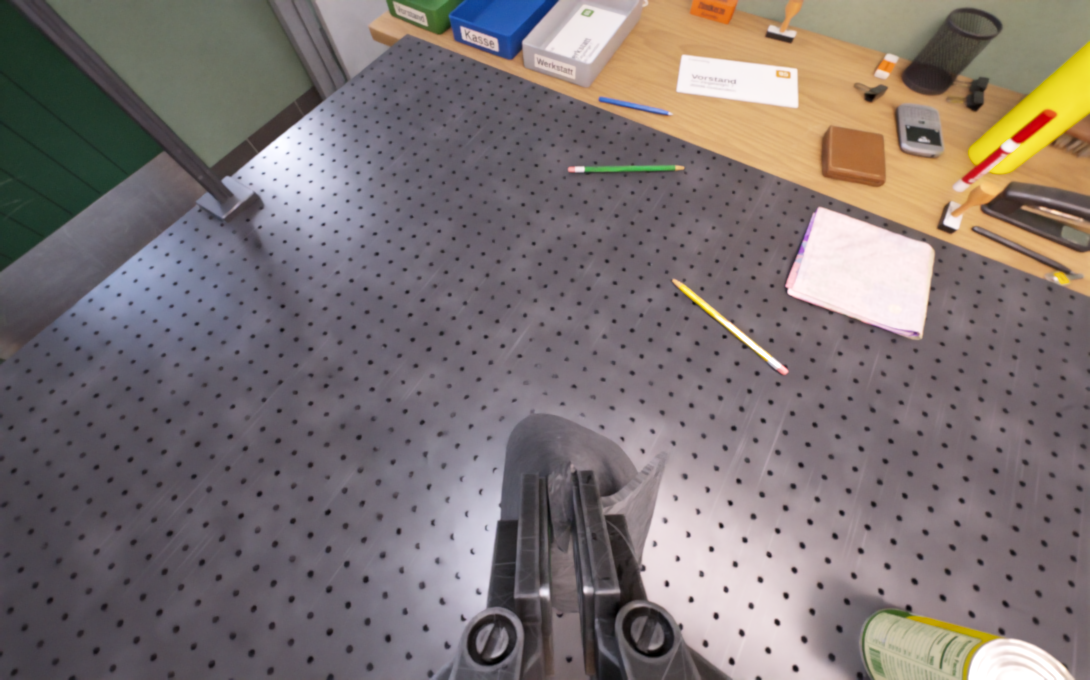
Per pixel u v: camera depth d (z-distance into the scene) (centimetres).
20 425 44.6
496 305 49.8
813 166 65.8
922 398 44.1
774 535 38.9
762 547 38.5
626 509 16.6
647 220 54.7
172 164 159.7
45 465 42.8
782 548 38.5
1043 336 47.2
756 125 69.9
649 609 7.7
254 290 51.5
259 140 183.8
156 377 46.7
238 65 163.4
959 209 58.6
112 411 45.1
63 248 144.0
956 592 36.8
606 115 63.3
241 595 37.7
